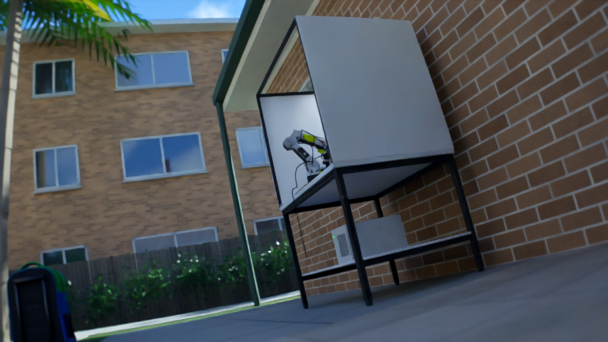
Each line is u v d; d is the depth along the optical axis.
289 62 4.734
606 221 1.641
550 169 1.904
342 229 2.529
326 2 3.766
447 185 2.630
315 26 2.309
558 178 1.865
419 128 2.332
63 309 2.047
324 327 1.510
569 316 0.659
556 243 1.907
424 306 1.407
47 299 2.013
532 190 2.021
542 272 1.371
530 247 2.063
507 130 2.129
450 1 2.362
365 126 2.217
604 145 1.616
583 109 1.691
